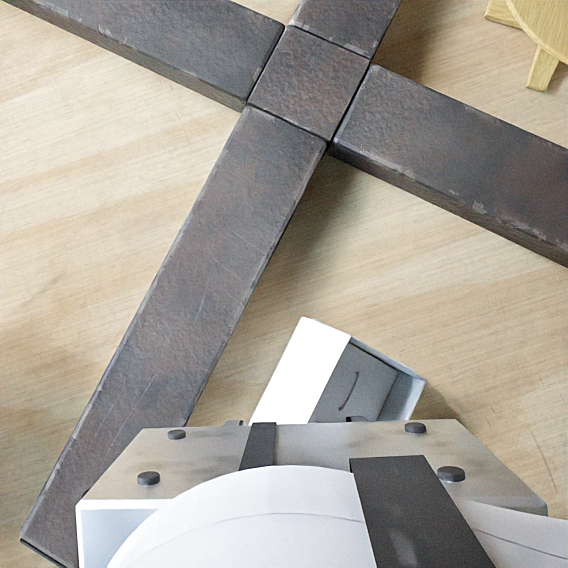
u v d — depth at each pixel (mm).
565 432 302
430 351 315
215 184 316
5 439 331
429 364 314
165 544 89
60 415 330
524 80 332
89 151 352
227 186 315
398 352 317
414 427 176
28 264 345
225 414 321
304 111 317
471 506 97
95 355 333
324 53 321
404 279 322
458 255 321
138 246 340
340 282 326
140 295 336
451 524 76
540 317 312
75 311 338
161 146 348
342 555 74
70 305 339
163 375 303
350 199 332
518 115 330
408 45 342
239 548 78
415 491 88
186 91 352
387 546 73
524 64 334
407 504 84
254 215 311
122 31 335
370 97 314
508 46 336
